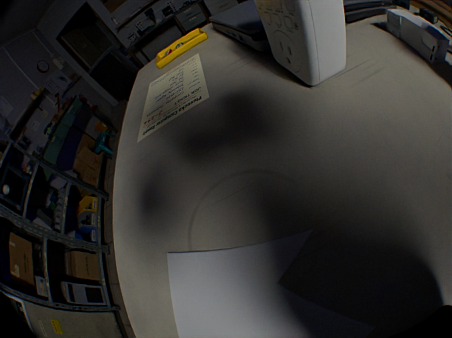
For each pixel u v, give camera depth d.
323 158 0.092
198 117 0.156
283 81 0.137
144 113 0.214
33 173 0.637
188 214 0.108
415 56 0.087
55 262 0.644
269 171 0.102
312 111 0.110
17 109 0.666
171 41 2.407
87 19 2.384
